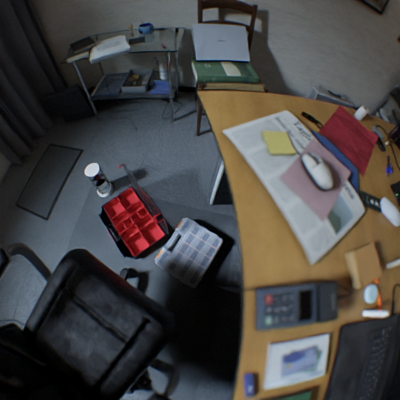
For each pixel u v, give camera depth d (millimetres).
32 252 545
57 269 606
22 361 352
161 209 1204
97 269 630
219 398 748
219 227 1157
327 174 381
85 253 681
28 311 922
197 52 994
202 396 758
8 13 569
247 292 345
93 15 951
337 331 294
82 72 1458
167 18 1017
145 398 750
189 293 1010
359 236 379
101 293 569
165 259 1006
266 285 349
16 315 899
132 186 1211
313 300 296
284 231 392
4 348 345
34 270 1035
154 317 559
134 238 1125
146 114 1534
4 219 1173
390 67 805
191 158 1350
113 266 1067
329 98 1236
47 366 432
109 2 869
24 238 1119
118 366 475
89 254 694
